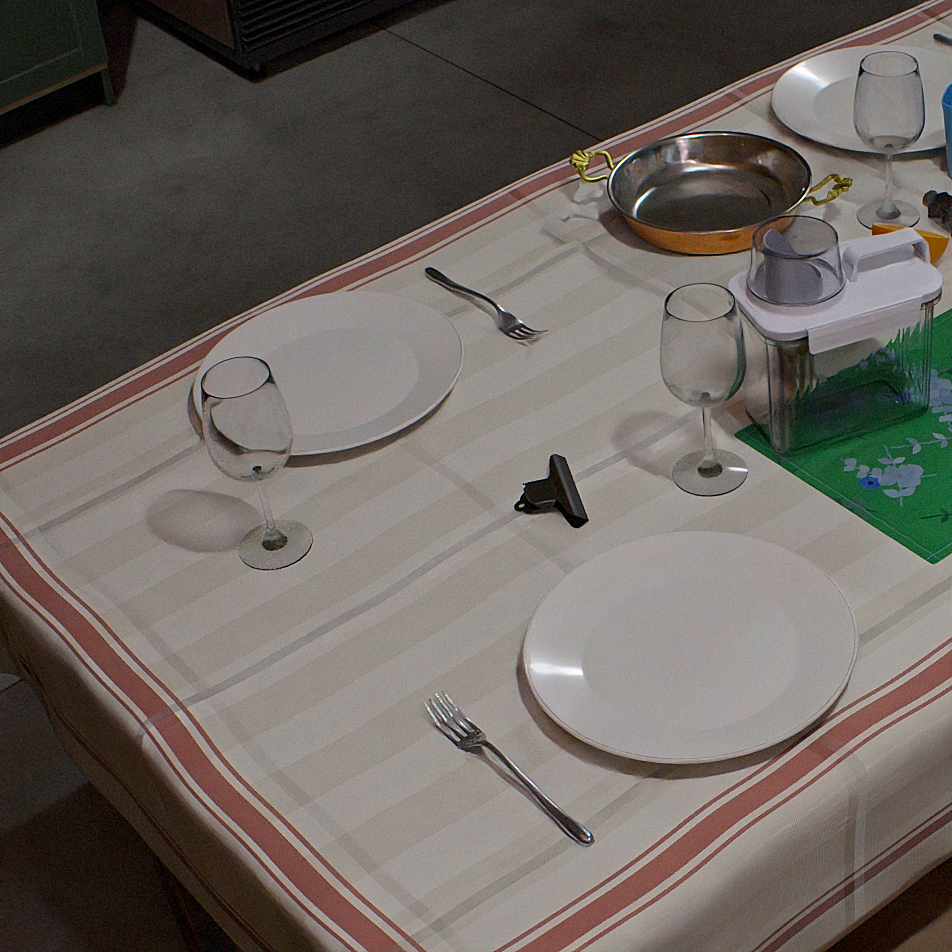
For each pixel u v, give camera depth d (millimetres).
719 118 2272
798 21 4126
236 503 1772
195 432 1853
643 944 1415
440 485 1784
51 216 3631
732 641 1618
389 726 1564
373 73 4004
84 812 2507
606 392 1882
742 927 1508
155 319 3347
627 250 2066
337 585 1688
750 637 1621
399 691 1592
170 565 1711
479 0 4251
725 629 1629
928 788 1605
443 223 2110
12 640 1796
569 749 1543
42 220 3621
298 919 1428
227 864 1512
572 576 1657
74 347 3294
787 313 1697
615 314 1979
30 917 2377
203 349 1948
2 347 3305
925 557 1700
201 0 3926
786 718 1540
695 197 2140
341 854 1465
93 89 3957
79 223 3605
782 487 1773
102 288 3430
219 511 1765
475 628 1645
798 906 1554
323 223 3560
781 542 1718
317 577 1696
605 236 2088
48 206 3660
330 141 3792
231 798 1502
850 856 1573
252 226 3564
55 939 2352
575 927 1410
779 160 2145
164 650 1631
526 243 2082
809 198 2061
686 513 1749
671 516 1746
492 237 2093
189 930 2230
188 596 1681
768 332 1696
